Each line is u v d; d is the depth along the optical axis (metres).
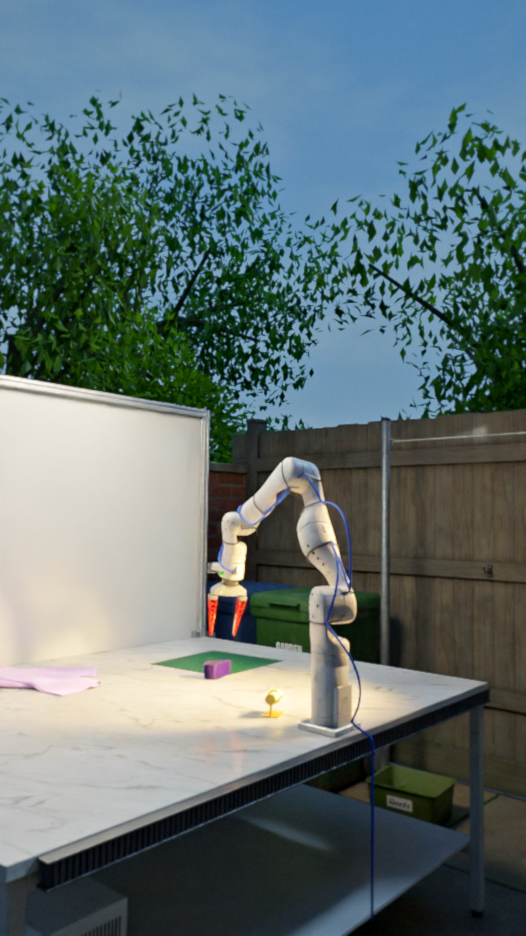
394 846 2.270
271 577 4.343
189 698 2.098
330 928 1.810
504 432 3.457
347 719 1.794
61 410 2.700
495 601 3.433
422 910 2.335
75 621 2.718
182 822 1.306
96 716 1.895
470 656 3.507
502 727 3.380
